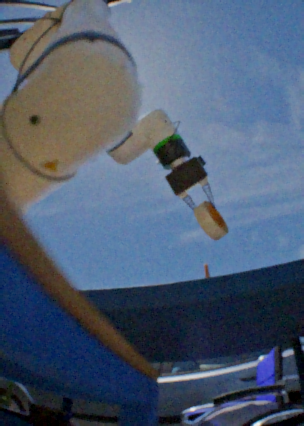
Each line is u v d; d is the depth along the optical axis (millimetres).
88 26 218
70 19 257
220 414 706
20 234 89
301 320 528
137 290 477
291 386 1208
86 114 189
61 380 111
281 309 467
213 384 1432
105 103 189
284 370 1351
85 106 185
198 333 533
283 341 637
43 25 388
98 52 187
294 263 430
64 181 266
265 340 606
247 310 457
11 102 201
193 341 572
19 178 223
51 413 359
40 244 102
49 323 97
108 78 184
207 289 442
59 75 177
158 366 1708
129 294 473
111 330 160
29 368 99
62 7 376
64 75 176
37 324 88
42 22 386
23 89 194
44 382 233
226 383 1412
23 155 211
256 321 500
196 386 1450
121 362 166
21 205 262
